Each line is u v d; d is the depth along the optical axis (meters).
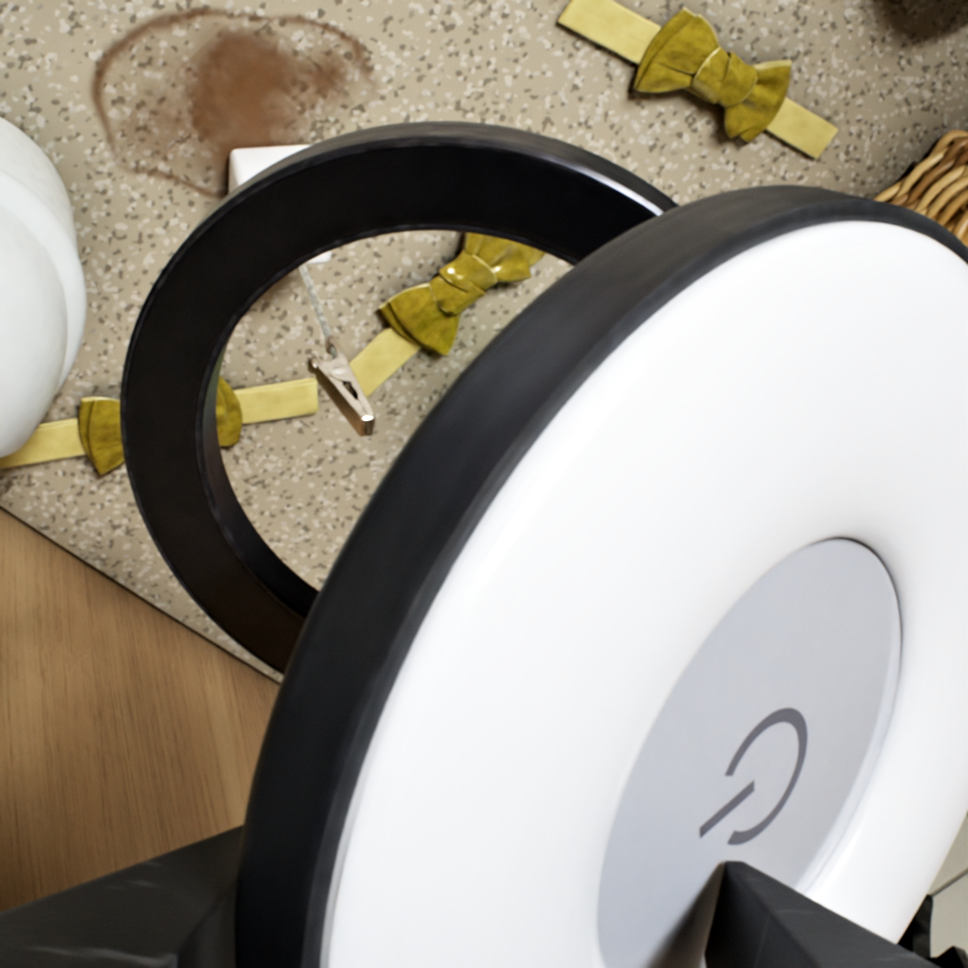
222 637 0.639
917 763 0.143
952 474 0.127
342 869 0.091
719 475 0.100
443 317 0.557
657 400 0.096
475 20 0.492
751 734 0.123
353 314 0.555
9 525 0.563
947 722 0.144
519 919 0.099
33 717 0.494
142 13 0.456
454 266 0.544
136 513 0.584
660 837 0.117
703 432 0.098
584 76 0.517
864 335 0.109
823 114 0.554
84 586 0.582
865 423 0.113
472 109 0.514
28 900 0.426
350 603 0.092
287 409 0.570
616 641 0.097
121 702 0.549
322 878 0.091
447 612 0.090
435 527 0.091
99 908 0.095
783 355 0.103
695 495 0.099
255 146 0.499
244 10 0.466
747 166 0.561
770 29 0.524
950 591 0.136
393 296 0.547
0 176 0.426
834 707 0.132
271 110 0.492
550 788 0.097
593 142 0.536
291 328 0.551
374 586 0.092
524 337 0.097
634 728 0.103
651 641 0.100
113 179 0.491
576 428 0.093
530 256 0.553
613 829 0.112
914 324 0.115
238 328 0.544
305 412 0.573
